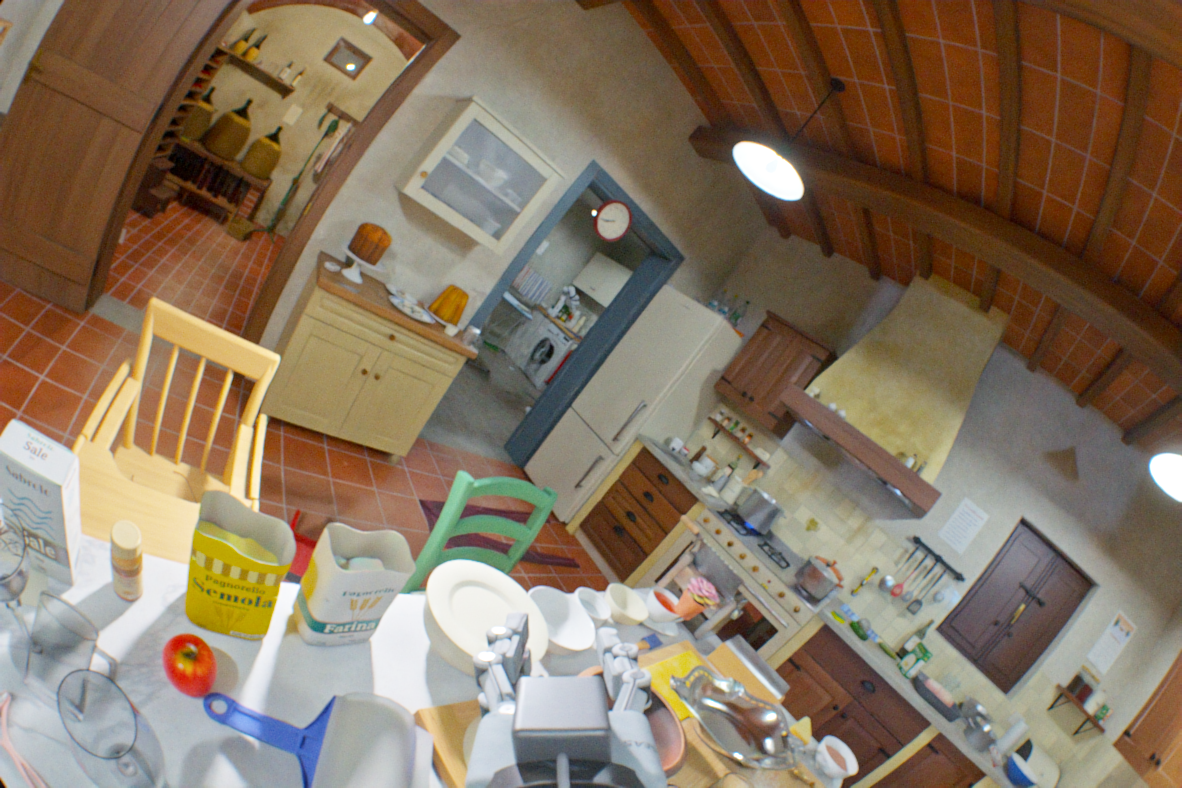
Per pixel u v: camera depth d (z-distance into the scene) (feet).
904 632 6.726
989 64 2.723
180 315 1.867
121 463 1.699
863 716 5.198
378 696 1.121
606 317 11.181
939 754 4.114
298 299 5.937
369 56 11.385
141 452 1.923
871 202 6.176
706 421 11.084
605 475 9.933
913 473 6.244
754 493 8.872
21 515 0.380
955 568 6.598
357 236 5.553
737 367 9.995
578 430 10.508
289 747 0.819
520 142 6.017
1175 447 3.394
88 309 3.442
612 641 0.766
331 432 6.389
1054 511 5.600
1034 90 2.482
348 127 12.208
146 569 0.930
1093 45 1.342
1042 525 5.692
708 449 10.796
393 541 1.605
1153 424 3.679
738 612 3.522
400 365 6.585
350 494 6.045
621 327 10.850
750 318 11.308
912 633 6.619
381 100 5.166
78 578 0.607
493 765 0.351
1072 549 5.082
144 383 3.942
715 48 6.039
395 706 1.128
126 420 1.767
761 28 4.893
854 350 7.989
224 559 0.940
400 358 6.522
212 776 0.553
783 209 10.326
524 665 0.730
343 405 6.299
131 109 2.466
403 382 6.781
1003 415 6.869
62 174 1.989
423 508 7.123
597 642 0.807
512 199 6.791
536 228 8.086
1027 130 3.032
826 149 6.787
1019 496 6.201
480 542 7.353
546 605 2.583
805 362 9.058
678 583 3.768
